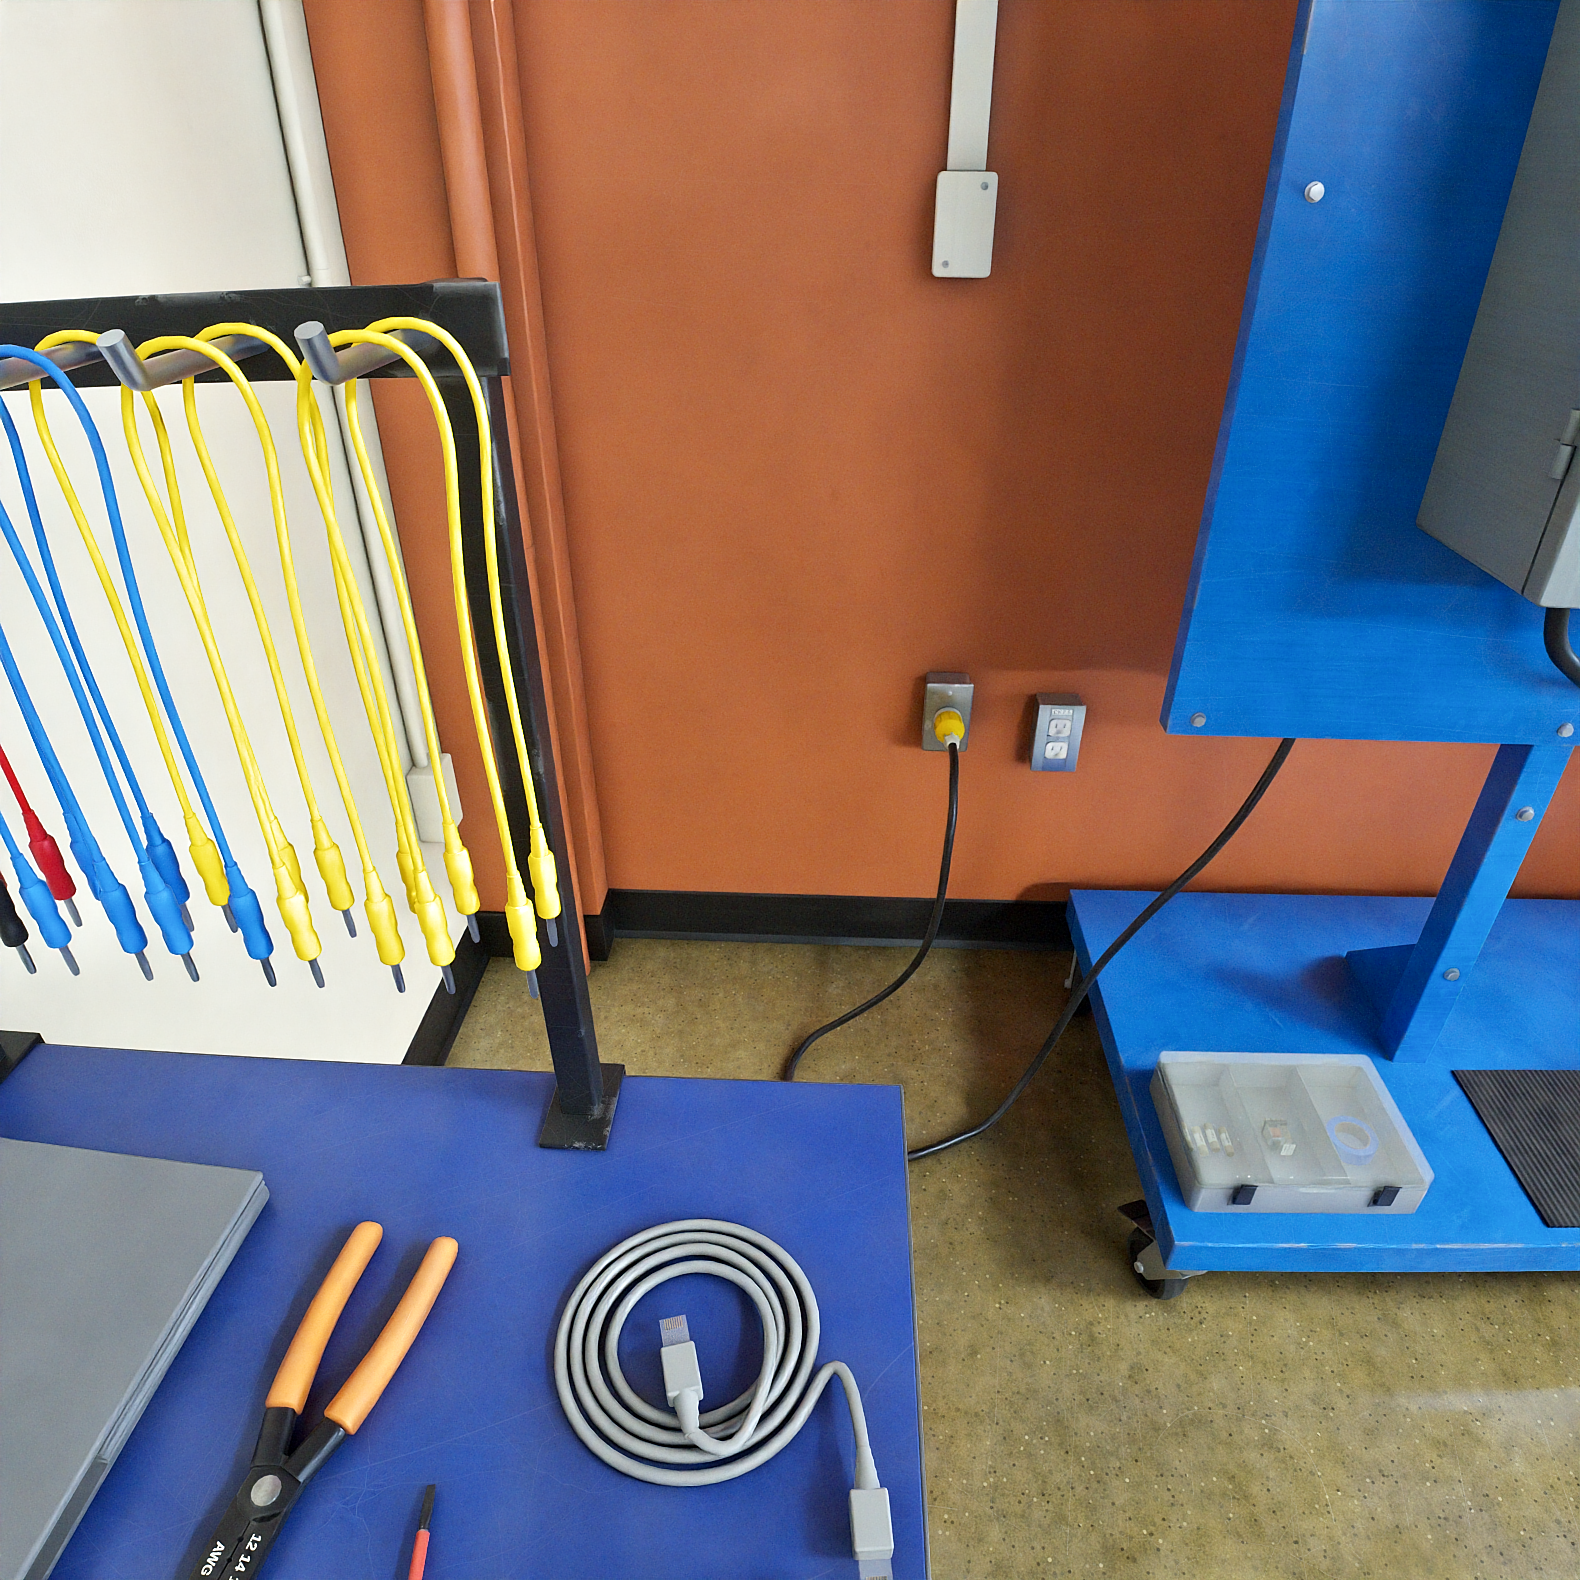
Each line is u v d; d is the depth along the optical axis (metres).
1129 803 1.628
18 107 0.679
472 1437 0.402
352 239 1.174
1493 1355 1.144
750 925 1.798
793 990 1.700
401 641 1.346
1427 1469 1.039
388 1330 0.427
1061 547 1.411
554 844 0.447
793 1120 0.543
